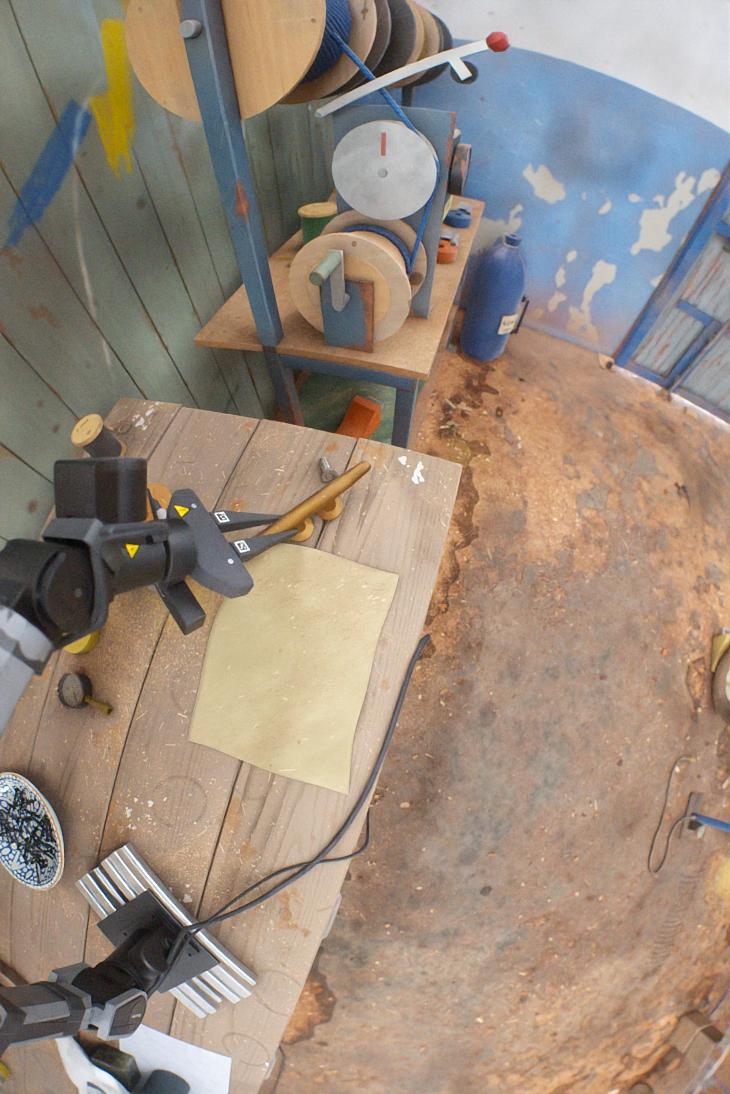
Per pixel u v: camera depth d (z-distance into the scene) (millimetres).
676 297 1239
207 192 562
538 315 1785
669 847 1014
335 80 279
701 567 1409
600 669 1273
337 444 557
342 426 1176
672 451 1623
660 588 1376
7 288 301
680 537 1457
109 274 470
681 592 1370
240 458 551
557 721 1216
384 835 1096
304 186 881
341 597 480
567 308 1663
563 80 557
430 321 689
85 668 444
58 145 217
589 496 1511
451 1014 815
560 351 1827
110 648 455
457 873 1044
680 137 553
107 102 220
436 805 1130
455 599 1362
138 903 304
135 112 277
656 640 1304
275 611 471
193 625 355
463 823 1107
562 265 1430
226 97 215
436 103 826
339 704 431
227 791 402
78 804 379
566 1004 788
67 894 327
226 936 332
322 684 441
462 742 1200
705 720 1184
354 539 507
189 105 230
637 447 1616
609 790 1121
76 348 486
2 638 146
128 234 455
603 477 1546
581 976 839
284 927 342
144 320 614
